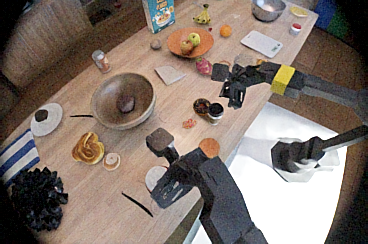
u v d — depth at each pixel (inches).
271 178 26.16
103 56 34.22
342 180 53.82
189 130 29.05
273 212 23.65
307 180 25.13
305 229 21.90
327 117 67.05
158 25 42.22
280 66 16.32
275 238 21.84
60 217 22.06
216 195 8.90
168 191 13.85
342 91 13.83
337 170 25.63
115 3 110.02
